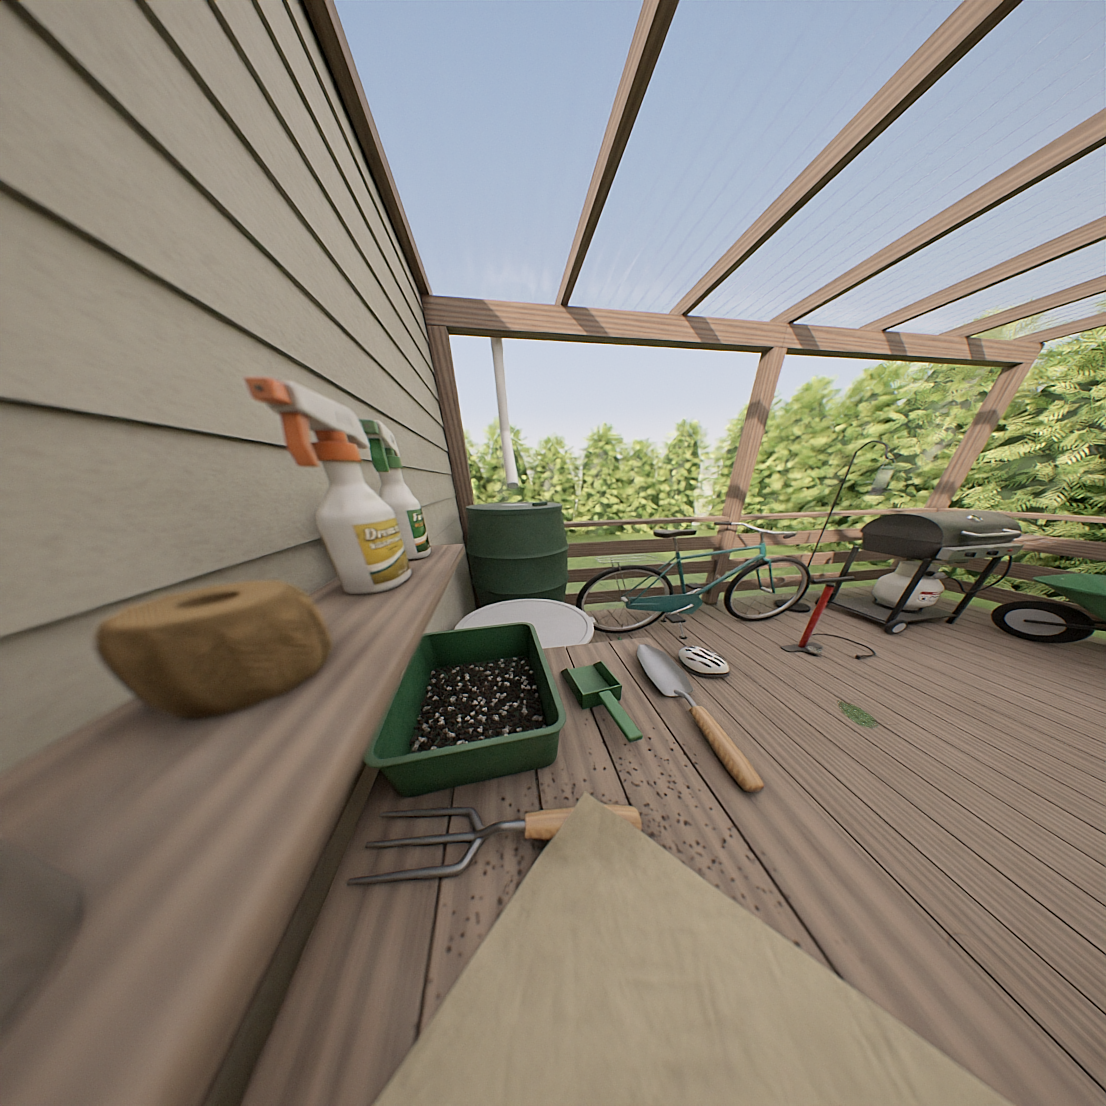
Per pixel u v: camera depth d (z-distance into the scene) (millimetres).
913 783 982
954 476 2246
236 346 305
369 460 591
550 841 282
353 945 231
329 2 534
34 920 63
